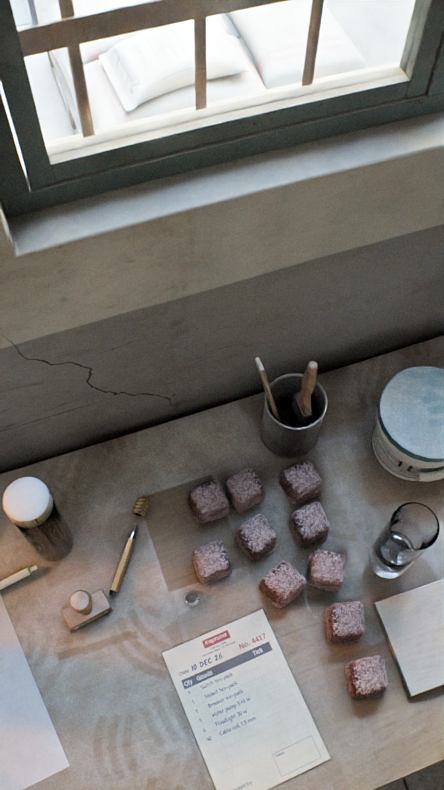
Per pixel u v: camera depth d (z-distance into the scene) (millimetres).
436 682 950
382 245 962
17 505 877
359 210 878
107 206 776
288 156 812
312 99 775
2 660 975
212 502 1041
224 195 784
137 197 782
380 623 998
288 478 1062
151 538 1057
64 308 847
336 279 996
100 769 912
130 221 766
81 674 968
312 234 889
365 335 1172
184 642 989
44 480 1097
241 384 1171
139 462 1112
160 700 953
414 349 1208
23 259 753
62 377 972
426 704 951
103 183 770
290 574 994
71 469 1106
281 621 1003
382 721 941
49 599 1015
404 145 822
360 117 814
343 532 1063
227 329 1012
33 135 688
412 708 949
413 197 892
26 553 1045
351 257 962
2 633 991
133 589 1022
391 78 793
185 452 1120
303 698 955
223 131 768
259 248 877
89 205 776
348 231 909
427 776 1663
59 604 1011
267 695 955
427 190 889
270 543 1018
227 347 1054
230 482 1058
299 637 993
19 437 1071
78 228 761
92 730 935
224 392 1174
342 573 996
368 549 1051
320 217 865
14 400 980
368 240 941
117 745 926
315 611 1009
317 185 812
